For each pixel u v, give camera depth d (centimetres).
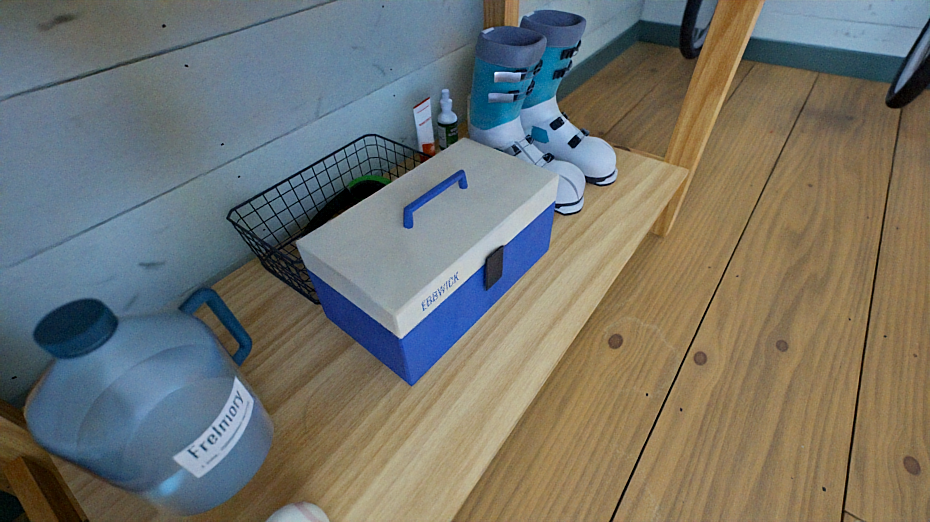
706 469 71.8
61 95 55.1
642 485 70.3
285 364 64.7
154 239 70.7
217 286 76.6
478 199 64.8
